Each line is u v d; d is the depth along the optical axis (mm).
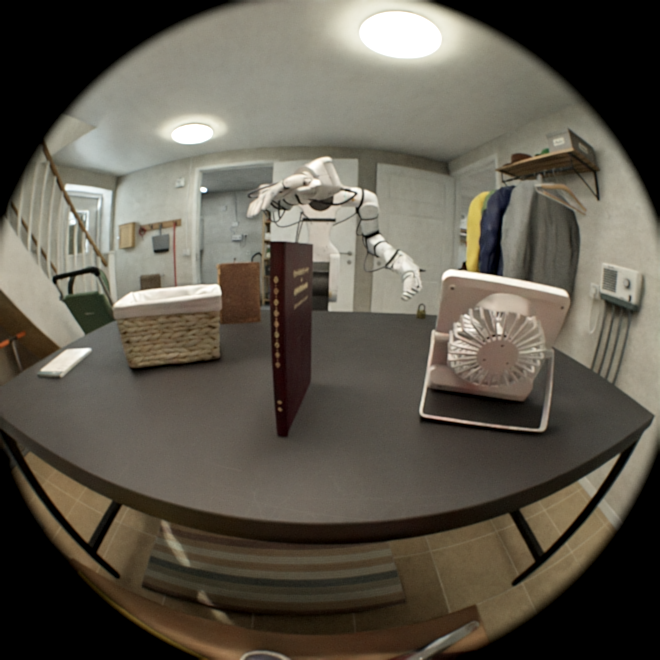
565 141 710
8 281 658
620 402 333
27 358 1318
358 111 1690
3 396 235
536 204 996
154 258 2831
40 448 196
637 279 587
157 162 2387
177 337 501
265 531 214
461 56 711
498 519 872
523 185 971
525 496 223
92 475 200
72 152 1187
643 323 604
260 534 216
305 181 506
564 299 274
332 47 837
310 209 1160
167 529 780
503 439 314
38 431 214
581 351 1096
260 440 323
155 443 285
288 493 244
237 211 4890
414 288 982
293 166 2545
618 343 793
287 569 723
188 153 2359
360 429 356
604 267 814
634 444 273
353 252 2734
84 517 634
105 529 516
